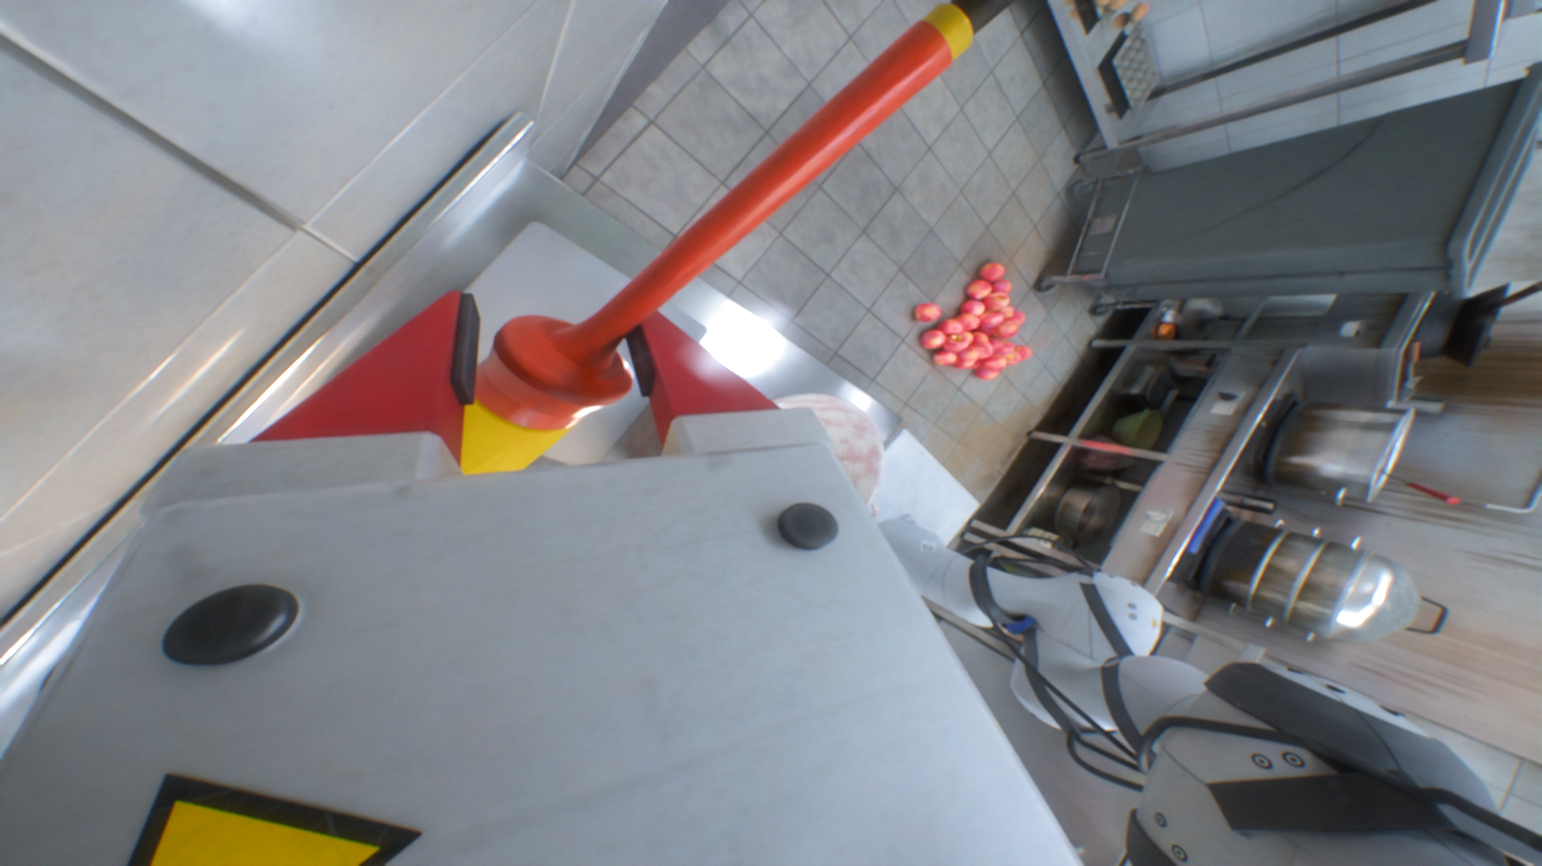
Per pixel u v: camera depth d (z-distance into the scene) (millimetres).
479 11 157
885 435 594
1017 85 1403
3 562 179
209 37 85
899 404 1494
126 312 125
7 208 79
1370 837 226
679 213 982
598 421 398
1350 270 1202
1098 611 549
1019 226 1579
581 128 578
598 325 90
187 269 133
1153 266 1421
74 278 102
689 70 920
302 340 246
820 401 419
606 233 364
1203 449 1491
